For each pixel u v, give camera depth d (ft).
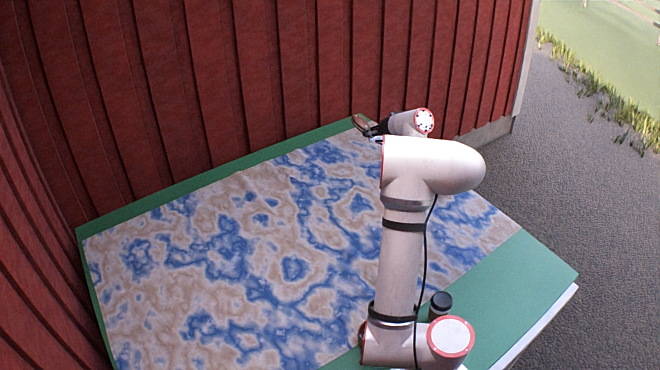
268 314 3.943
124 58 4.618
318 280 4.256
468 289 4.082
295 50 5.994
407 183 2.710
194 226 4.880
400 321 2.852
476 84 8.960
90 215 5.591
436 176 2.681
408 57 7.368
